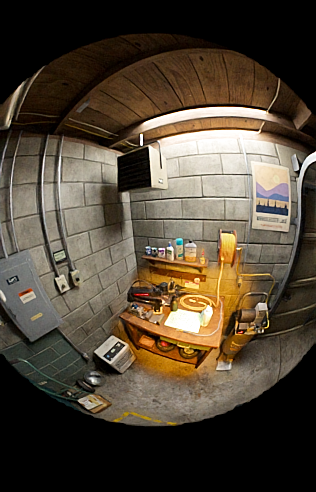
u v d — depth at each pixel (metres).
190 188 1.068
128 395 0.377
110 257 1.179
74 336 0.668
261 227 0.815
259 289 0.886
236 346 0.667
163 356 0.956
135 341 1.096
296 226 0.603
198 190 1.038
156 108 0.635
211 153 0.894
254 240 0.872
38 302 0.419
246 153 0.737
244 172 0.796
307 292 0.454
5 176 0.278
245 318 0.720
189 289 1.299
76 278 0.769
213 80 0.254
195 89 0.383
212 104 0.504
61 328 0.586
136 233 1.469
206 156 0.922
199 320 0.842
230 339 0.771
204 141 0.887
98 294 1.013
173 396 0.365
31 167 0.444
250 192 0.788
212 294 1.168
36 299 0.413
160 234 1.320
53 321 0.471
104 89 0.347
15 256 0.355
